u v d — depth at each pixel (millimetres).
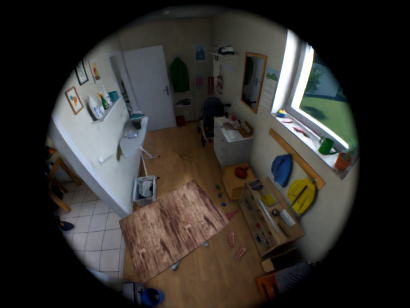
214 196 2277
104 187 1454
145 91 3145
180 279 1475
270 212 1442
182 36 2651
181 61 2919
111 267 1543
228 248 1708
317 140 1126
